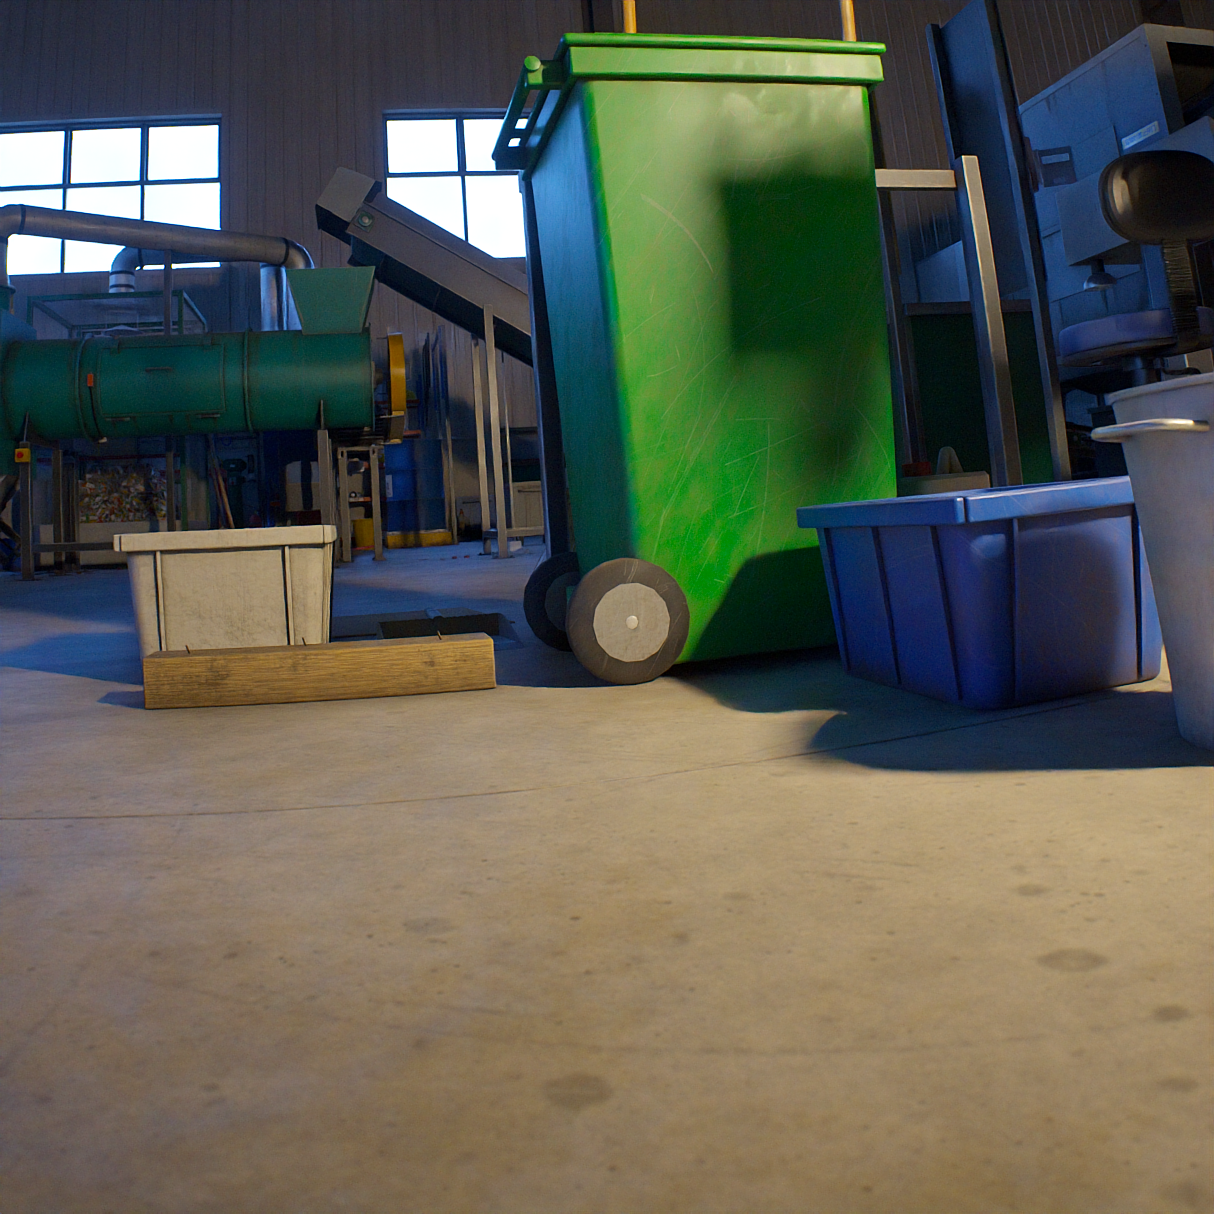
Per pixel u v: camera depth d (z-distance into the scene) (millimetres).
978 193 2144
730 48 1509
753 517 1421
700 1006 435
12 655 1975
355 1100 368
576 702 1260
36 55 12595
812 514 1295
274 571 1591
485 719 1188
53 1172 306
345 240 6880
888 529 1128
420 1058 403
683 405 1429
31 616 2996
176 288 12341
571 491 1753
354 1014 448
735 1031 407
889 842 633
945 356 3493
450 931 550
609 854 671
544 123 1668
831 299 1485
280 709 1316
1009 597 976
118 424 6035
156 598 1559
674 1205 288
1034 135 5285
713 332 1450
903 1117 322
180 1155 324
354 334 6326
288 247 7641
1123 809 621
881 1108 331
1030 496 977
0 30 12579
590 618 1354
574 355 1647
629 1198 294
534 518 8132
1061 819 624
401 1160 324
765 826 700
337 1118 354
